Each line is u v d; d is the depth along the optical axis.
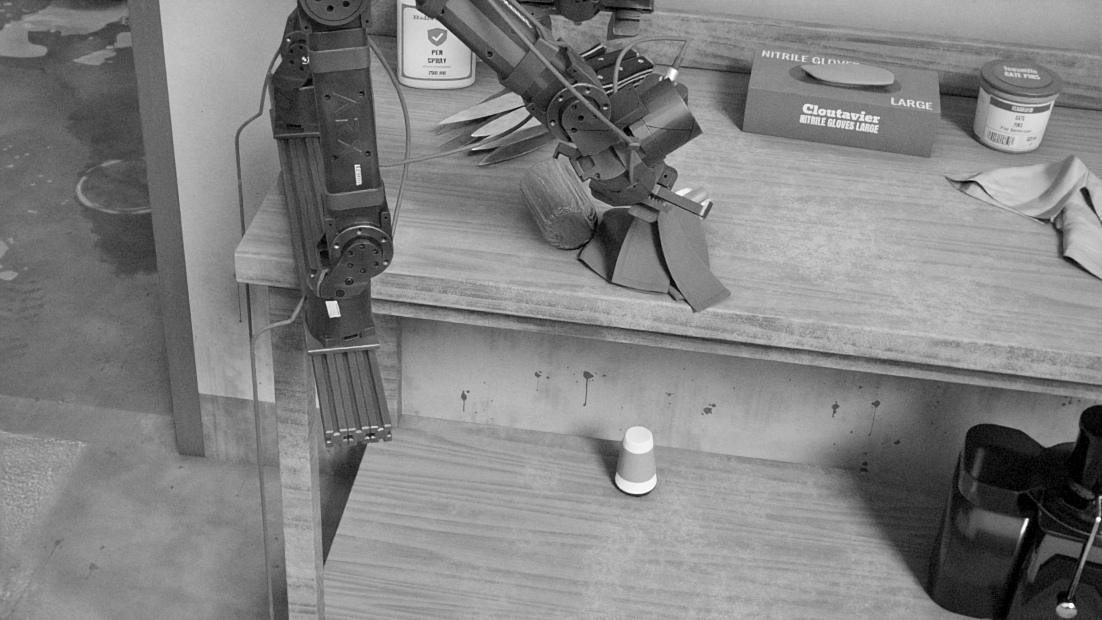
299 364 1.671
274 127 1.734
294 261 1.549
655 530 2.200
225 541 2.407
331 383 1.343
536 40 1.252
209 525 2.436
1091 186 1.709
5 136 3.505
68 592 2.295
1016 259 1.628
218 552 2.385
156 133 2.215
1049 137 1.884
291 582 1.873
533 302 1.538
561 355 2.349
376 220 1.322
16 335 2.846
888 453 2.373
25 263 3.056
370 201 1.304
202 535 2.416
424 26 1.850
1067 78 1.935
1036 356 1.493
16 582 2.306
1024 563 1.996
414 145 1.773
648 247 1.539
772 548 2.181
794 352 1.582
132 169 3.406
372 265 1.329
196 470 2.548
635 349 2.323
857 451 2.379
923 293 1.560
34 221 3.195
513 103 1.809
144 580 2.325
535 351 2.351
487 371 2.387
